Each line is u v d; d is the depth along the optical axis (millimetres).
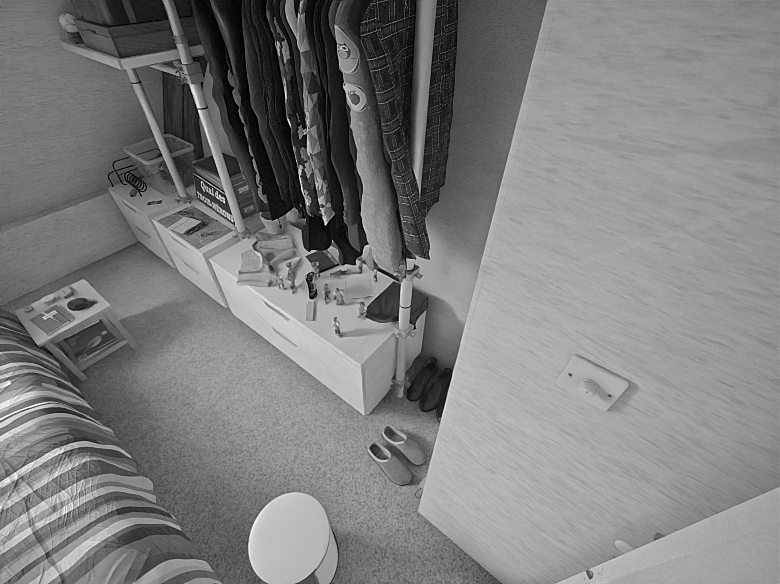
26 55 1626
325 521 1211
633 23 333
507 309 622
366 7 748
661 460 593
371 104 831
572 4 352
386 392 2013
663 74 339
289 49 866
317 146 996
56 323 1871
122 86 2089
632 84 357
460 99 1183
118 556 1058
